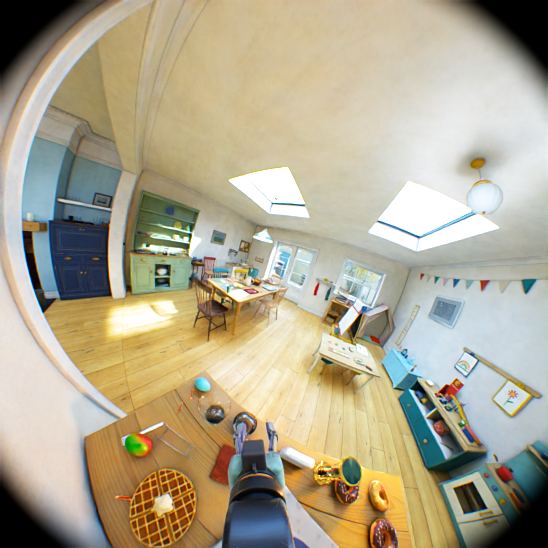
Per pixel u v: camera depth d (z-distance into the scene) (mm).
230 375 1003
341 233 2504
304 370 1354
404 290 2211
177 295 2057
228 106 309
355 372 1100
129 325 820
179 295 2093
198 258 2926
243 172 1251
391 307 2458
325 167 832
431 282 1275
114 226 727
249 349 1514
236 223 3657
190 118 344
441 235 712
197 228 2552
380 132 265
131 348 623
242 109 345
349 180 869
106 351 385
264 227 4434
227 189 1855
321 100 223
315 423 618
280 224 3608
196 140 615
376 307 2658
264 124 483
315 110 300
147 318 1114
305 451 166
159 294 1765
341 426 560
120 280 1008
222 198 2362
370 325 2754
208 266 3197
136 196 1020
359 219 1542
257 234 1919
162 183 1320
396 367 1151
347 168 725
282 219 3051
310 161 819
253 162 1015
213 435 171
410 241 1364
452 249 603
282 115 386
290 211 2561
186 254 2486
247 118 428
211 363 1055
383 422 485
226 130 542
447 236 605
